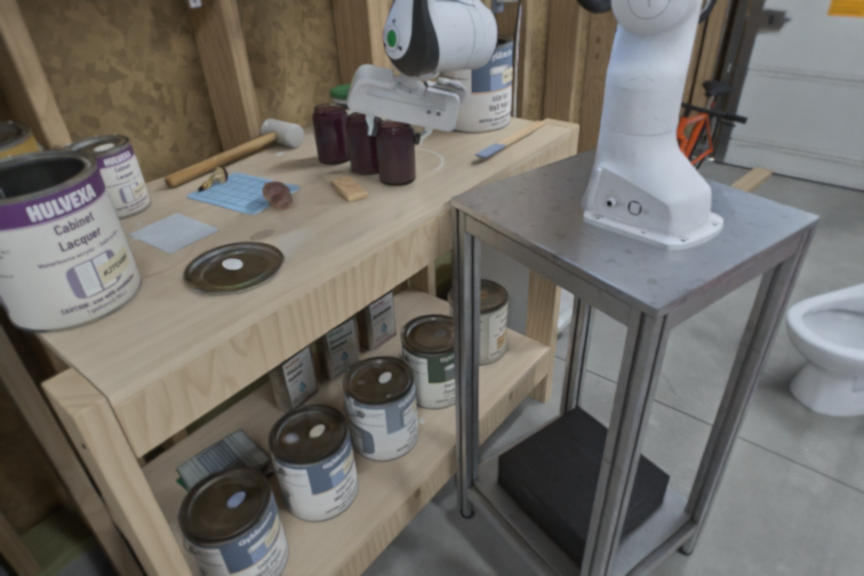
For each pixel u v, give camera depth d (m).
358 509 1.272
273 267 0.872
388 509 1.269
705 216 0.871
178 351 0.714
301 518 1.251
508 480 1.366
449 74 1.297
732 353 2.009
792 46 2.929
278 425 1.235
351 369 1.382
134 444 0.699
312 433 1.222
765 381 1.888
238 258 0.899
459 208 1.013
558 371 1.968
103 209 0.751
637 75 0.810
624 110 0.837
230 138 1.398
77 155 0.782
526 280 1.799
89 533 1.364
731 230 0.882
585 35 2.730
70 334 0.753
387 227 0.969
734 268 0.800
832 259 2.489
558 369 1.976
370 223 0.983
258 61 1.446
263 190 1.023
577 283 0.831
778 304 0.976
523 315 1.876
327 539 1.215
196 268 0.879
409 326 1.508
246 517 1.059
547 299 1.634
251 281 0.841
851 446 1.656
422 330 1.504
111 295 0.779
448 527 1.492
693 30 0.819
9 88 1.026
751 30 3.006
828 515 1.477
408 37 0.788
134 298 0.818
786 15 2.887
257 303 0.795
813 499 1.518
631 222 0.891
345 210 1.030
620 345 2.069
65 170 0.808
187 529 1.043
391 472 1.352
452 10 0.816
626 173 0.867
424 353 1.426
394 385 1.335
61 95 1.137
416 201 1.049
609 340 2.095
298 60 1.537
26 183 0.800
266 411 1.534
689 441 1.694
